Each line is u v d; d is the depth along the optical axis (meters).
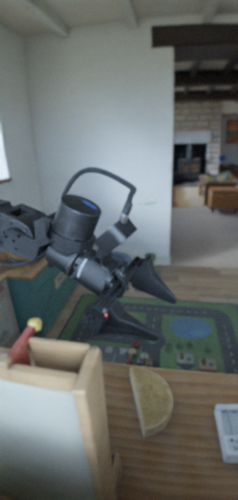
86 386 0.175
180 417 0.457
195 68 3.175
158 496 0.337
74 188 2.607
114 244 0.324
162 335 1.755
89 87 2.207
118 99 2.203
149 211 2.547
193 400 0.488
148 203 2.518
